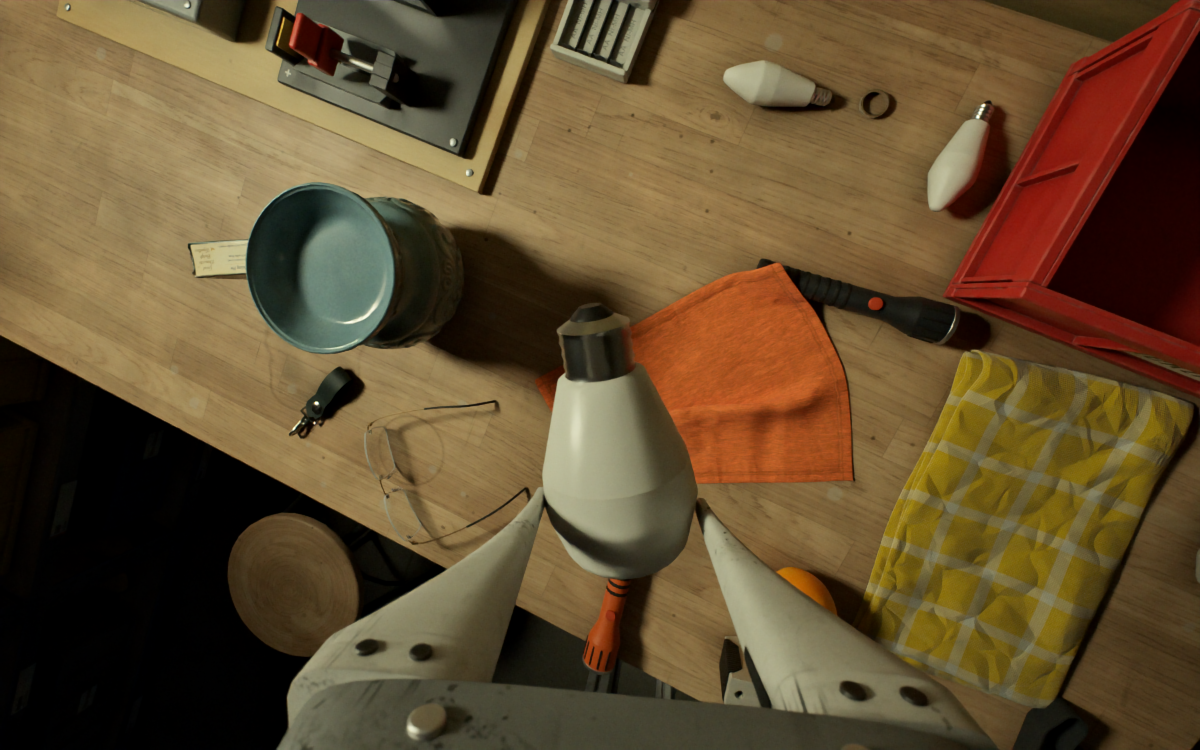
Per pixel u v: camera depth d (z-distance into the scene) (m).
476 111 0.511
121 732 1.808
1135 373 0.451
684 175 0.501
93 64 0.612
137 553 1.524
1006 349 0.468
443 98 0.513
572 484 0.184
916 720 0.093
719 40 0.481
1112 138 0.336
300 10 0.529
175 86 0.595
